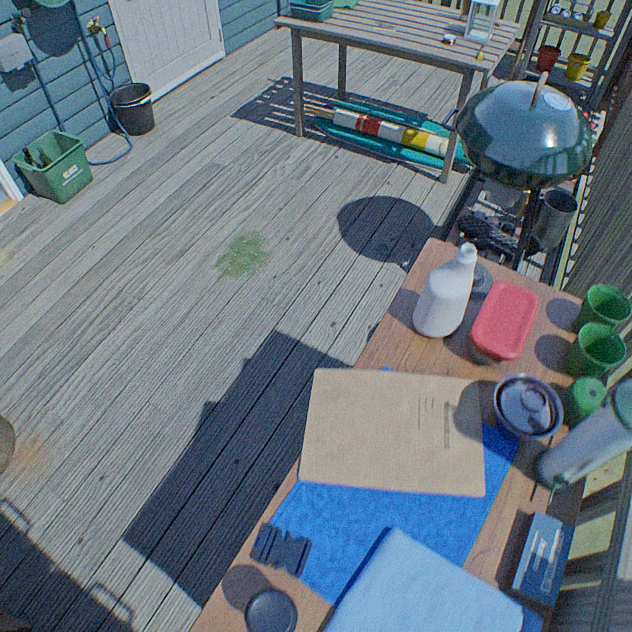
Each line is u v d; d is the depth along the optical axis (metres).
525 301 0.816
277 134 2.752
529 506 0.660
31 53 2.099
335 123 2.675
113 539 1.396
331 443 0.722
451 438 0.722
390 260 2.108
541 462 0.676
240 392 1.722
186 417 1.660
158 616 1.261
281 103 2.998
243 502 1.479
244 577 0.610
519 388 0.691
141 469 1.540
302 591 0.599
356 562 0.617
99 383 1.745
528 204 1.524
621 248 1.244
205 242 2.196
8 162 2.293
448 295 0.746
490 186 1.615
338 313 1.936
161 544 1.392
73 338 1.869
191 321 1.918
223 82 3.204
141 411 1.672
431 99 3.021
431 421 0.741
